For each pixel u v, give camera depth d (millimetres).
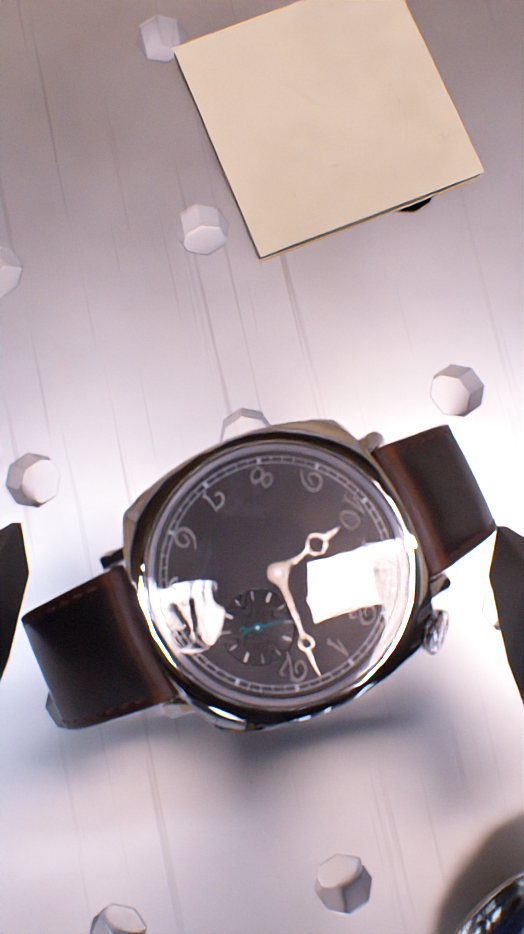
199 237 199
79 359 183
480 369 183
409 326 184
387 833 171
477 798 172
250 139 185
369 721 174
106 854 170
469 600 177
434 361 183
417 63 187
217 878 170
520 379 183
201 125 190
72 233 186
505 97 191
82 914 168
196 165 188
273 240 182
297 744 173
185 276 185
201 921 168
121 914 180
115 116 190
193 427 181
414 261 186
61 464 180
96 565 177
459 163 185
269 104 186
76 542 178
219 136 185
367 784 172
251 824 171
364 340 184
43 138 189
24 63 191
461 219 187
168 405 182
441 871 170
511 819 171
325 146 184
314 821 171
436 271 186
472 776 172
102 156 189
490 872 170
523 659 112
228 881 169
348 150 184
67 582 177
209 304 184
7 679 174
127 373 182
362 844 170
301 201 183
